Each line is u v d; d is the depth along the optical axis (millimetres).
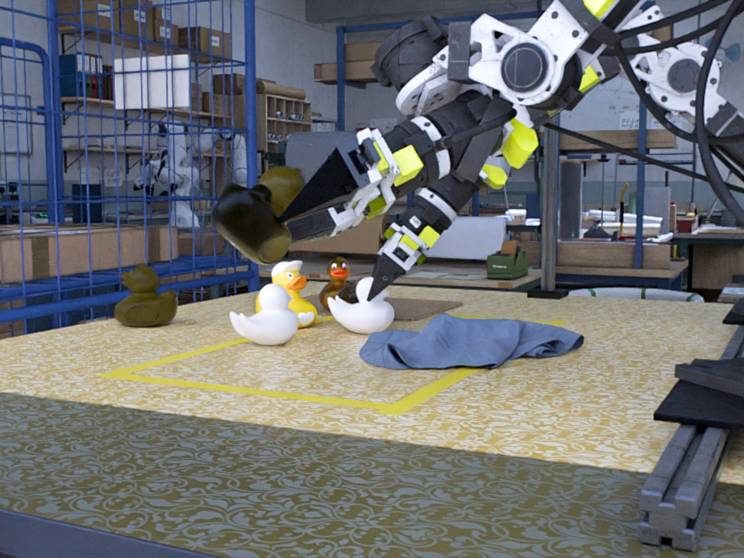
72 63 6226
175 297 1264
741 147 1103
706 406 661
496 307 1462
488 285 2940
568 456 661
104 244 1755
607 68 1115
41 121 6270
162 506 559
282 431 728
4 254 1505
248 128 2044
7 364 1001
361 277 3126
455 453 668
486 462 646
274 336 1091
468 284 2968
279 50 9180
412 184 789
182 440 703
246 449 679
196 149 6512
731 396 692
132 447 684
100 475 618
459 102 806
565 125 9607
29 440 703
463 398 840
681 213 8565
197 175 5911
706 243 6202
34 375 943
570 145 3465
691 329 1240
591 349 1089
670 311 1415
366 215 794
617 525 527
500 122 766
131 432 725
